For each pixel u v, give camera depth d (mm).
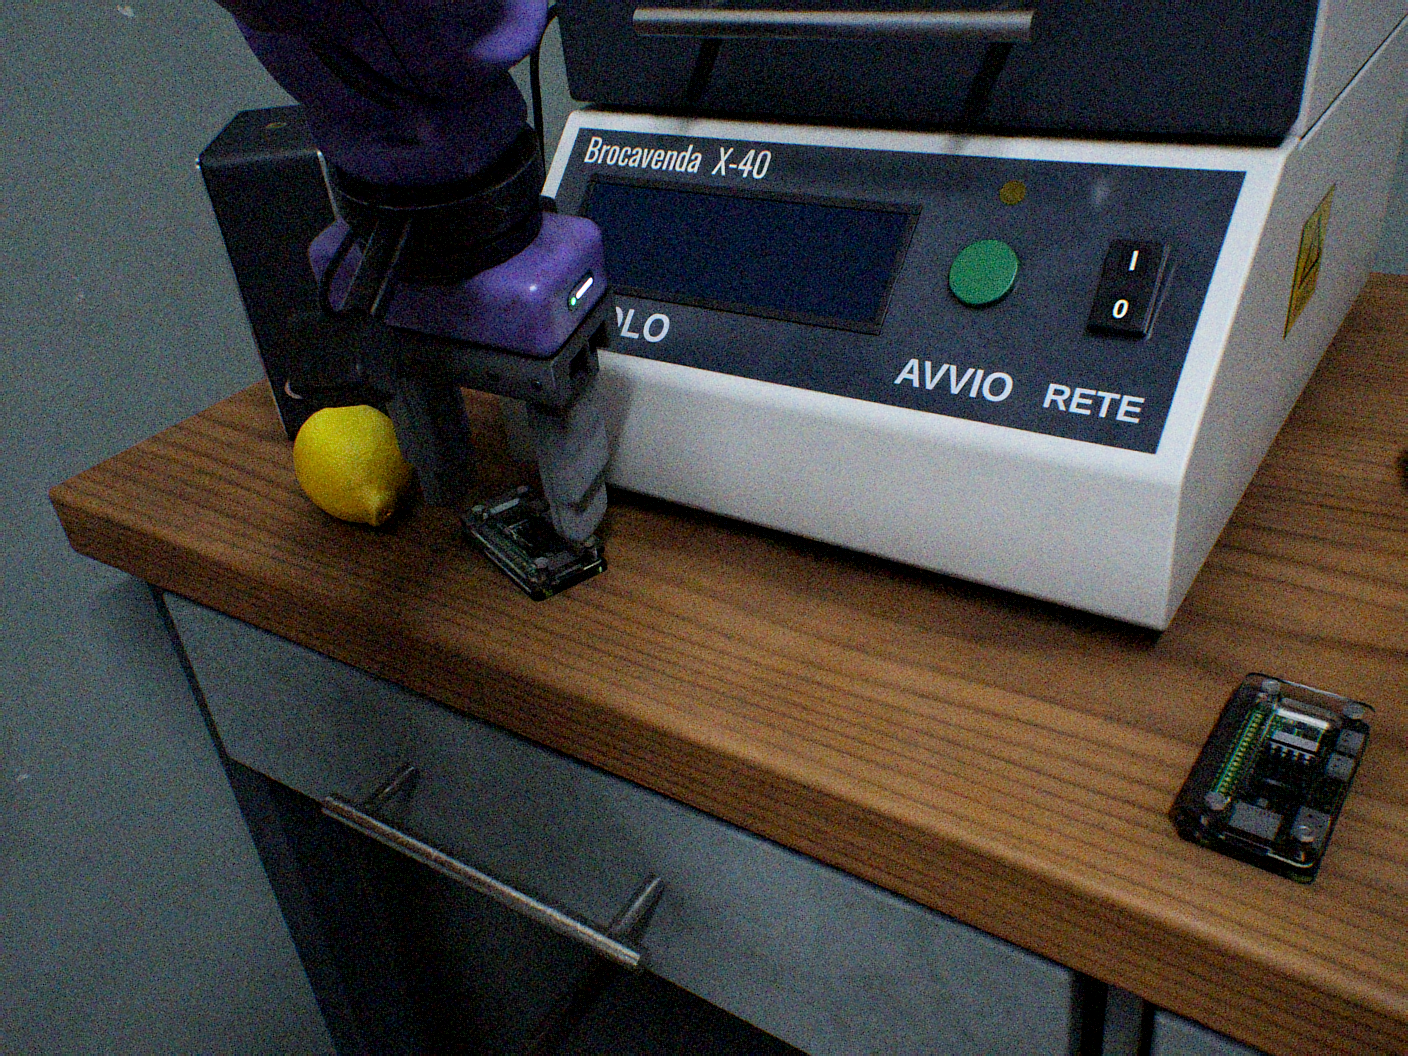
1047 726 417
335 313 355
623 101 544
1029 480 428
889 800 397
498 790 541
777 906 463
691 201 518
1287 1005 341
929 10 415
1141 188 428
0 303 676
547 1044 1286
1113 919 362
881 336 460
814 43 480
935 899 403
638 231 527
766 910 469
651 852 495
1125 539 419
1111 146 438
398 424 493
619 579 518
